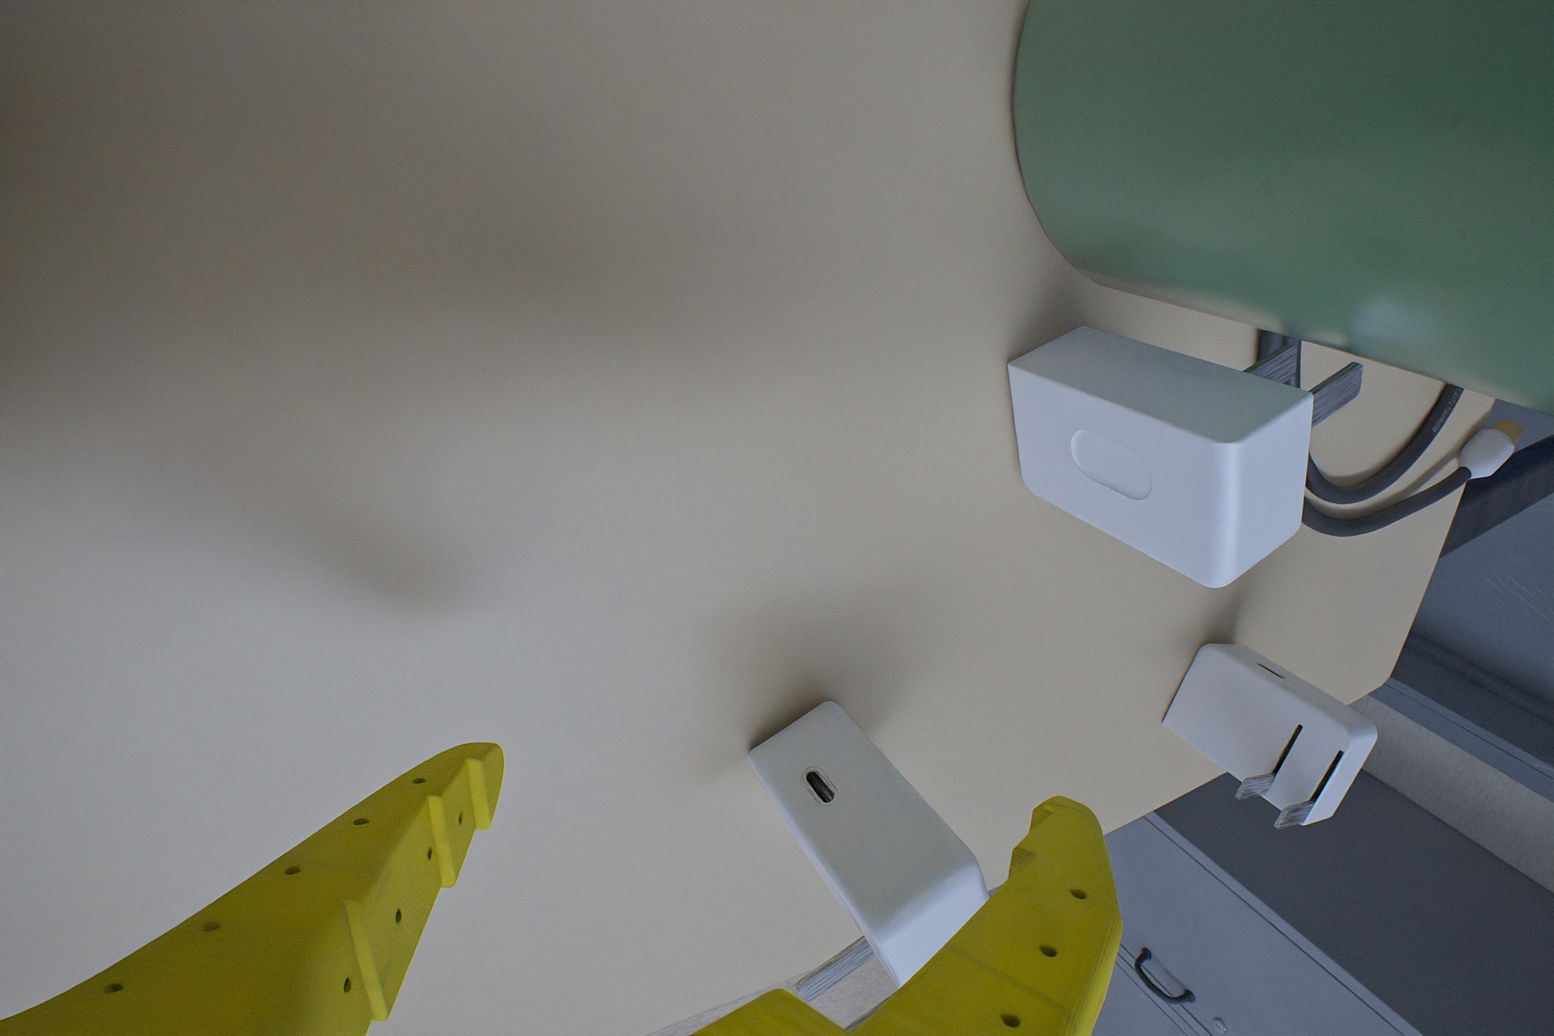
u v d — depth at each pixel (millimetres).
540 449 122
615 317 119
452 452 116
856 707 175
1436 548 307
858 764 150
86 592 99
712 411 132
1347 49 81
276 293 97
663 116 111
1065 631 200
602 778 151
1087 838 87
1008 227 145
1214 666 229
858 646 168
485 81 99
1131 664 221
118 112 82
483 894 149
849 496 152
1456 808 1094
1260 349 190
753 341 131
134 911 118
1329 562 259
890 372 145
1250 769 215
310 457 107
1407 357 99
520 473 122
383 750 128
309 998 65
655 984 183
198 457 100
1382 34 77
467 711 133
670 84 109
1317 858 1053
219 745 115
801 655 162
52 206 82
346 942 72
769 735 166
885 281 137
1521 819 1007
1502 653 1136
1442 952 893
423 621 123
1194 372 134
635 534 135
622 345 121
